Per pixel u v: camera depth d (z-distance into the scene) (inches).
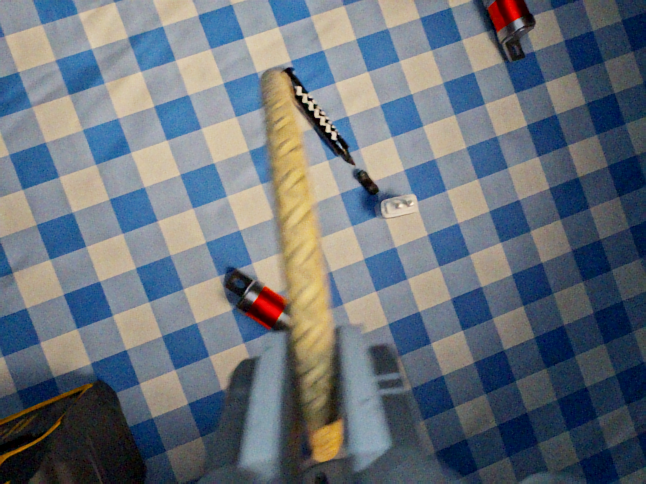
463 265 18.78
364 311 18.37
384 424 2.90
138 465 15.99
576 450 19.21
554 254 19.17
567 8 19.29
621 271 19.46
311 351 3.46
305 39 18.20
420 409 18.57
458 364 18.73
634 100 19.56
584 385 19.26
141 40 17.58
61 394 16.54
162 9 17.66
